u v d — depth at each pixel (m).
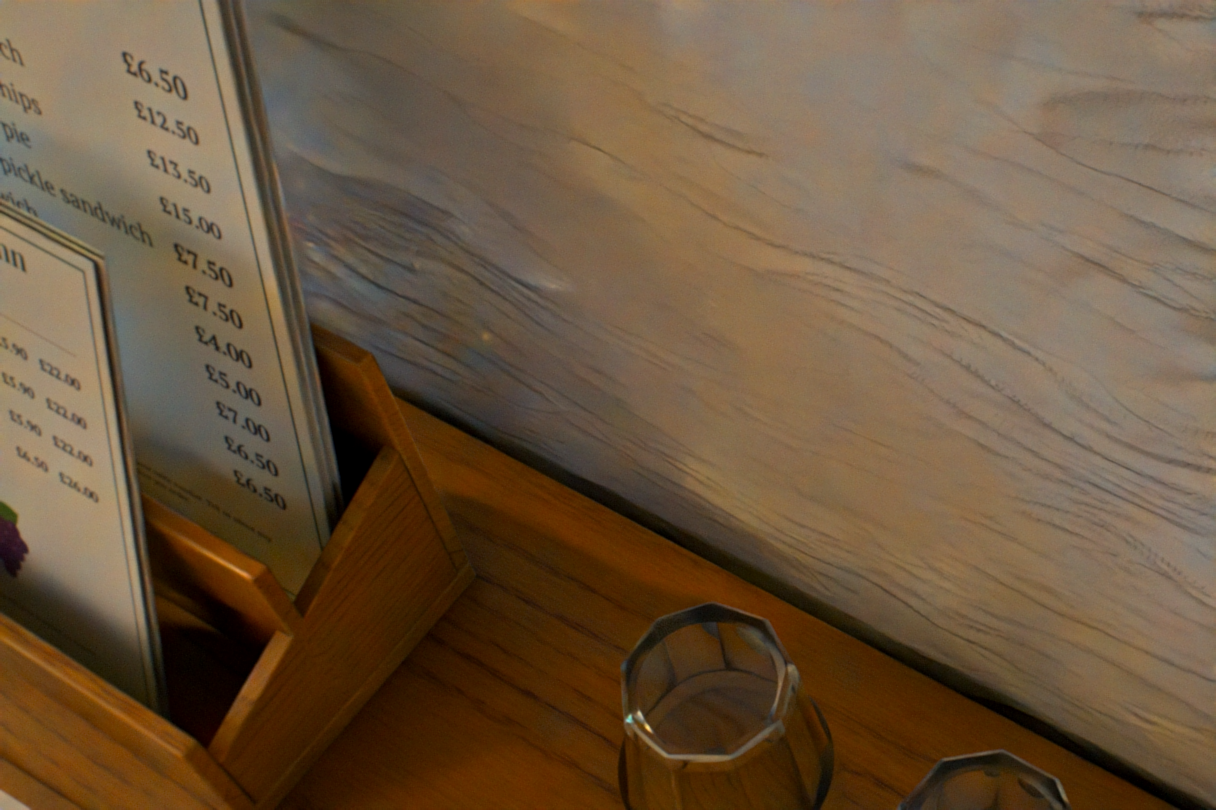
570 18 0.421
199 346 0.530
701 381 0.541
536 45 0.440
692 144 0.436
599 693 0.600
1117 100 0.335
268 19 0.511
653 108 0.433
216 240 0.484
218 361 0.529
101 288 0.463
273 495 0.566
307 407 0.523
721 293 0.489
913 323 0.443
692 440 0.579
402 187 0.552
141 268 0.519
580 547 0.639
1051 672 0.562
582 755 0.584
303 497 0.554
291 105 0.550
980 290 0.413
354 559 0.549
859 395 0.490
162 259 0.508
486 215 0.534
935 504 0.516
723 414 0.549
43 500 0.538
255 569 0.507
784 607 0.621
